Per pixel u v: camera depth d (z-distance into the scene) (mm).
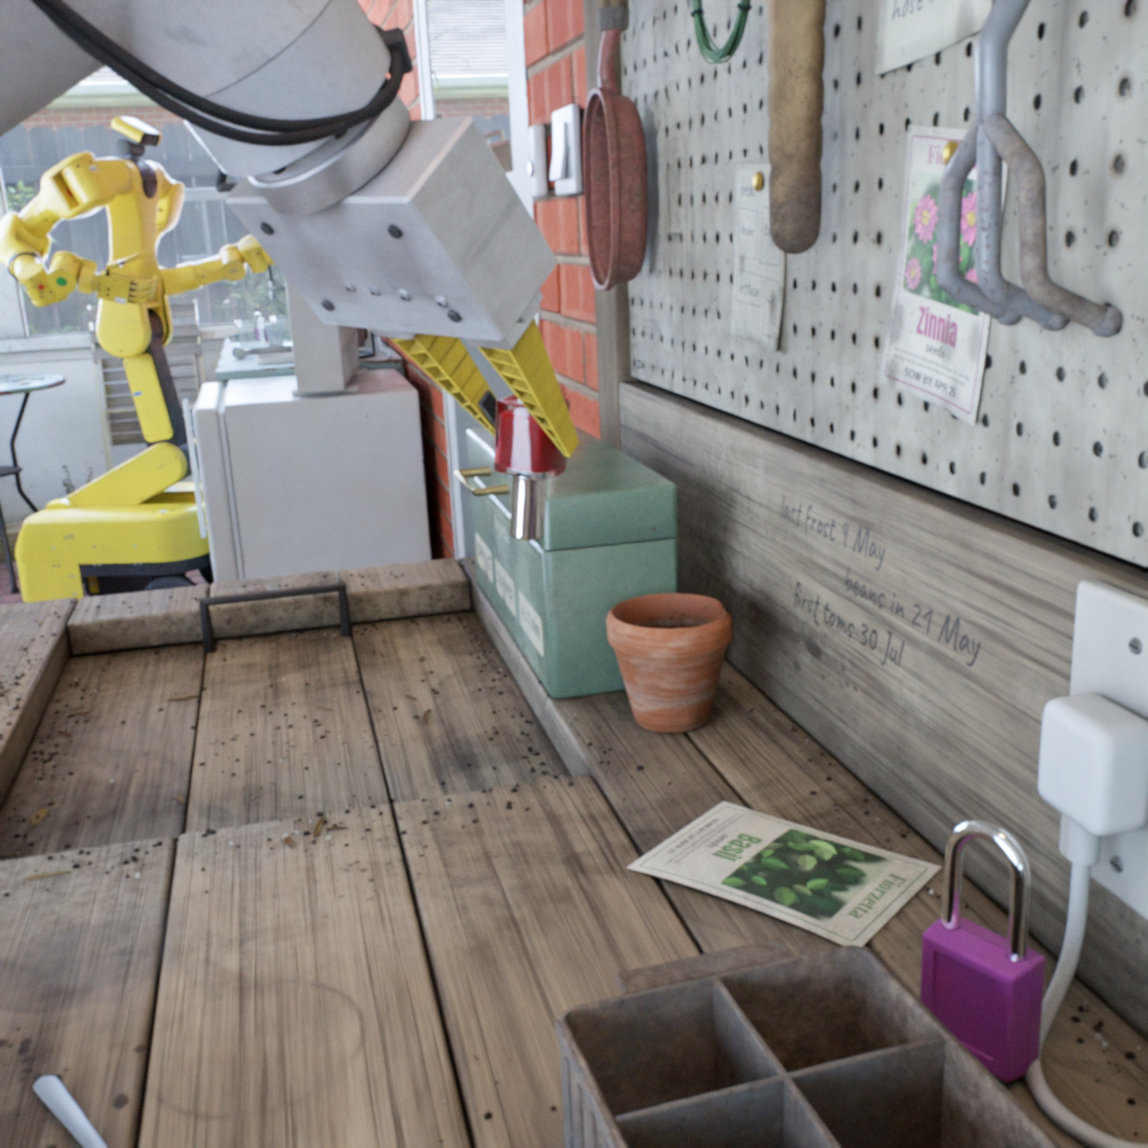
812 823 613
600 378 1095
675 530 776
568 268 1370
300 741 818
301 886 576
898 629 601
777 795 644
